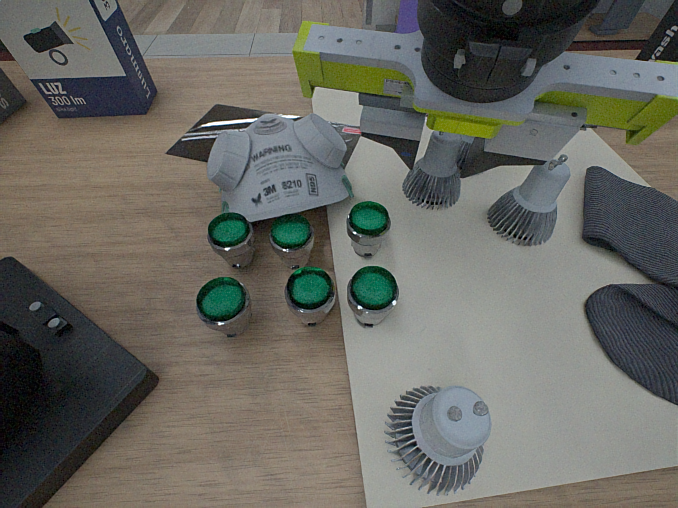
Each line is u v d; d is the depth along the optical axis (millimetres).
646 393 178
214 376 186
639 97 150
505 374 183
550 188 211
